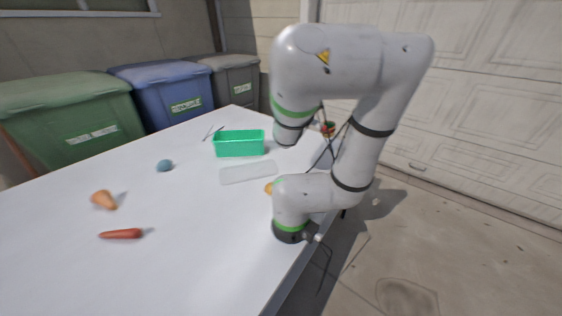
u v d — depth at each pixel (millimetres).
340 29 288
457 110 1562
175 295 550
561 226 1506
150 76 1332
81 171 985
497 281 1224
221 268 613
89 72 1346
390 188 1905
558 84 1190
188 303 535
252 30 2207
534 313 1085
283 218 613
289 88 319
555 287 1194
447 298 1147
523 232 1516
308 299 1138
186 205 817
